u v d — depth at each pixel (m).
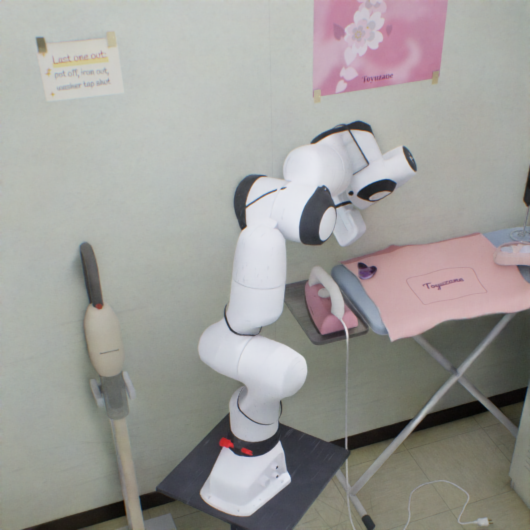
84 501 2.808
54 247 2.257
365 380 2.991
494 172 2.680
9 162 2.091
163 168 2.246
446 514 2.947
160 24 2.043
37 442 2.598
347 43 2.245
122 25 2.013
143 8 2.010
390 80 2.354
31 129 2.067
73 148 2.129
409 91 2.399
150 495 2.897
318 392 2.935
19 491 2.681
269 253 1.784
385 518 2.926
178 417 2.755
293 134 2.334
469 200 2.705
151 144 2.197
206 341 1.944
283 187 1.818
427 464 3.121
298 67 2.232
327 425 3.048
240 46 2.144
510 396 3.343
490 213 2.770
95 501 2.827
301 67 2.235
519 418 3.318
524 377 3.322
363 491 3.014
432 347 2.740
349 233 2.323
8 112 2.027
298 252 2.563
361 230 2.321
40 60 1.987
